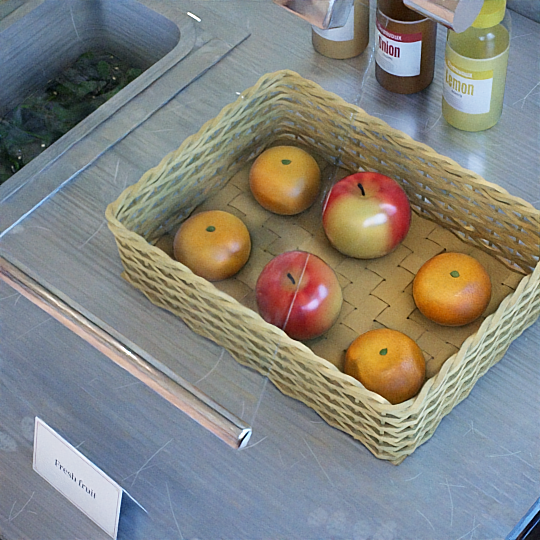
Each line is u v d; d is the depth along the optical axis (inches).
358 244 44.40
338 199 44.29
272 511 40.30
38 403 42.90
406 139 45.06
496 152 48.72
